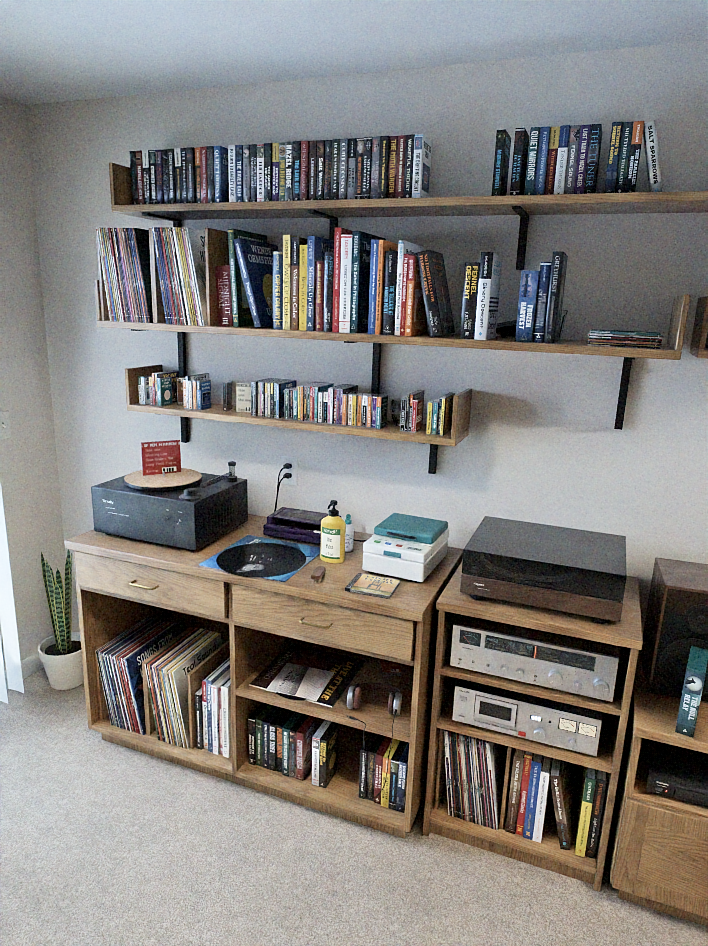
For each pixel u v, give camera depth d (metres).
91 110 2.544
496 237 2.111
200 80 2.273
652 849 1.845
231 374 2.585
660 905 1.931
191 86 2.342
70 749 2.539
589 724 1.898
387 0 1.624
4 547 2.661
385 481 2.448
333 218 2.248
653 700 1.907
